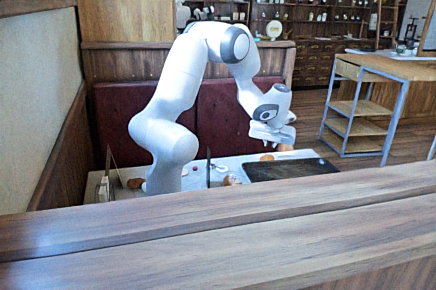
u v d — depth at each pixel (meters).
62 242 0.261
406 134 3.788
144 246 0.259
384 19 5.859
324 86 5.711
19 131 0.607
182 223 0.286
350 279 0.312
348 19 5.665
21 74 0.647
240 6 5.067
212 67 1.673
